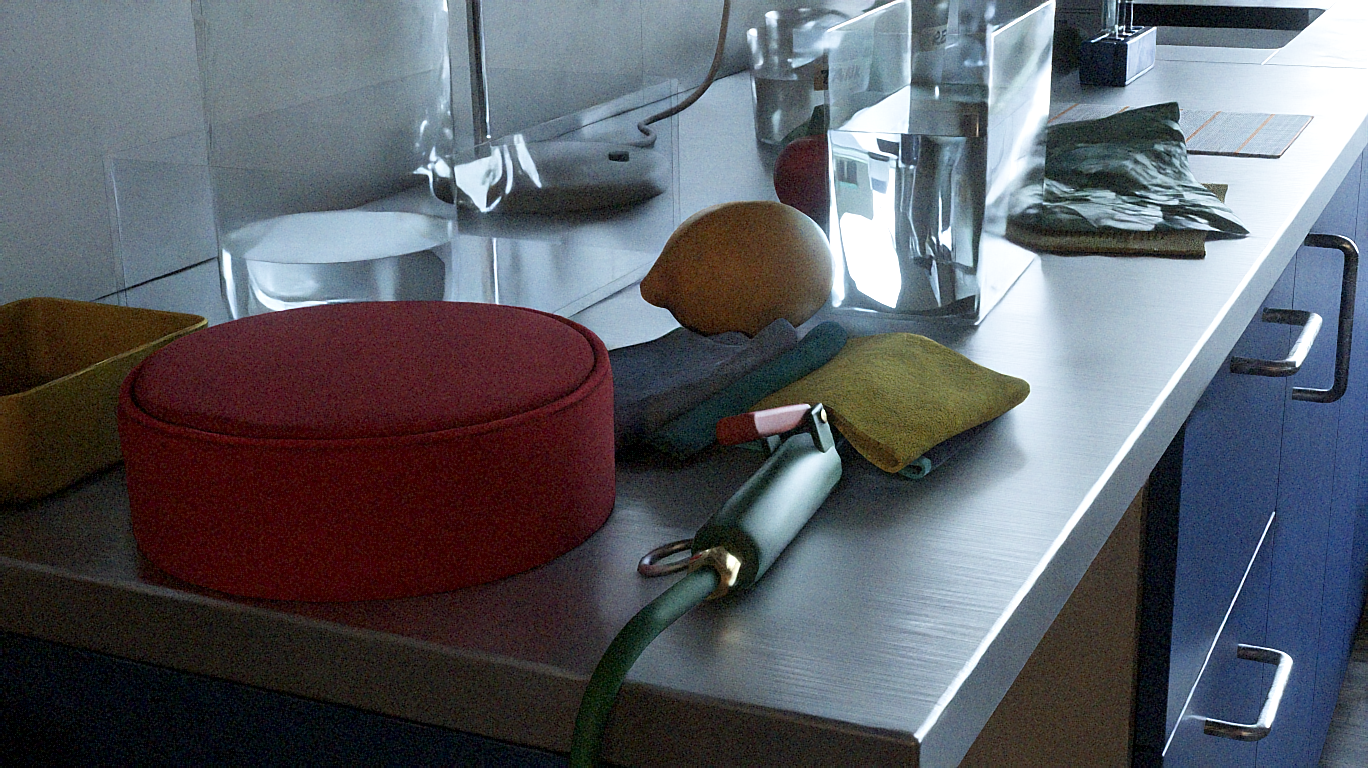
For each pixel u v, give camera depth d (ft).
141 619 2.284
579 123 5.200
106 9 3.490
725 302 3.082
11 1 3.277
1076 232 3.881
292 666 2.199
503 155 4.460
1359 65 6.026
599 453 2.378
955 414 2.604
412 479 2.170
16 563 2.353
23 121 3.334
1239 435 4.234
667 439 2.689
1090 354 3.093
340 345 2.433
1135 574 3.656
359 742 2.188
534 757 2.083
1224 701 4.506
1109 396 2.883
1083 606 3.722
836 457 2.459
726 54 6.042
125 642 2.307
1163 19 7.763
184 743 2.312
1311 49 6.390
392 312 2.603
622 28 5.369
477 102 4.413
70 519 2.483
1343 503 6.833
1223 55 6.297
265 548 2.194
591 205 4.211
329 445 2.145
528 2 4.877
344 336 2.475
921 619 2.135
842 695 1.962
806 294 3.124
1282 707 5.716
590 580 2.258
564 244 3.907
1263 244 3.784
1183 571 3.738
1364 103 5.345
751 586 2.232
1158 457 2.888
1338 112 5.214
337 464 2.149
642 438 2.682
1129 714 3.747
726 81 5.974
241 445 2.161
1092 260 3.689
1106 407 2.834
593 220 4.116
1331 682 7.233
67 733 2.398
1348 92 5.531
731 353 2.899
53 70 3.386
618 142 5.001
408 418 2.194
